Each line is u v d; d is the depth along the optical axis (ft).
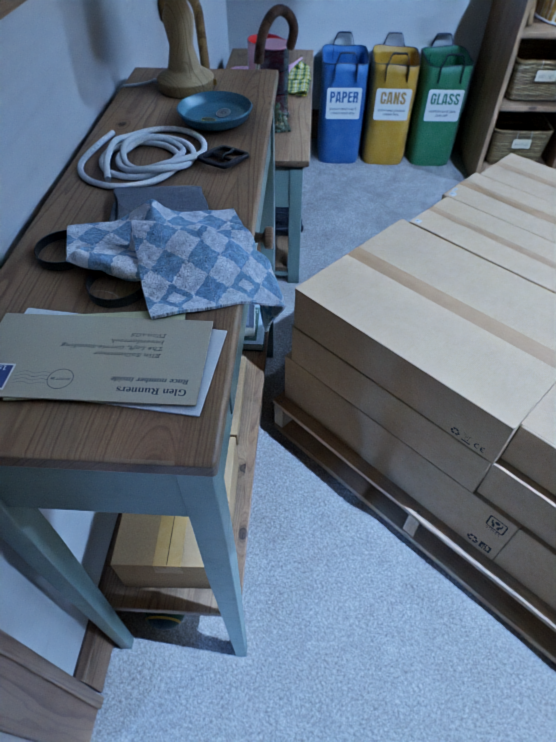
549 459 2.694
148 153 2.559
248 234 2.005
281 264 5.881
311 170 7.720
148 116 2.843
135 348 1.645
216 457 1.413
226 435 1.916
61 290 1.869
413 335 3.115
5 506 1.814
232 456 3.238
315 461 4.395
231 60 6.547
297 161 4.821
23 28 2.177
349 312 3.254
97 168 2.461
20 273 1.935
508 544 3.219
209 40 6.104
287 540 3.951
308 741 3.123
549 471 2.740
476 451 2.976
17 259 1.992
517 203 4.048
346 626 3.547
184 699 3.268
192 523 1.793
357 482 4.203
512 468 2.930
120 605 2.995
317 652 3.442
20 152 2.195
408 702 3.253
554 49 7.189
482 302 3.308
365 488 4.167
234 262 1.862
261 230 4.044
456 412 2.921
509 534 3.155
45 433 1.458
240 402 3.790
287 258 5.958
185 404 1.497
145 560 2.806
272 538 3.962
